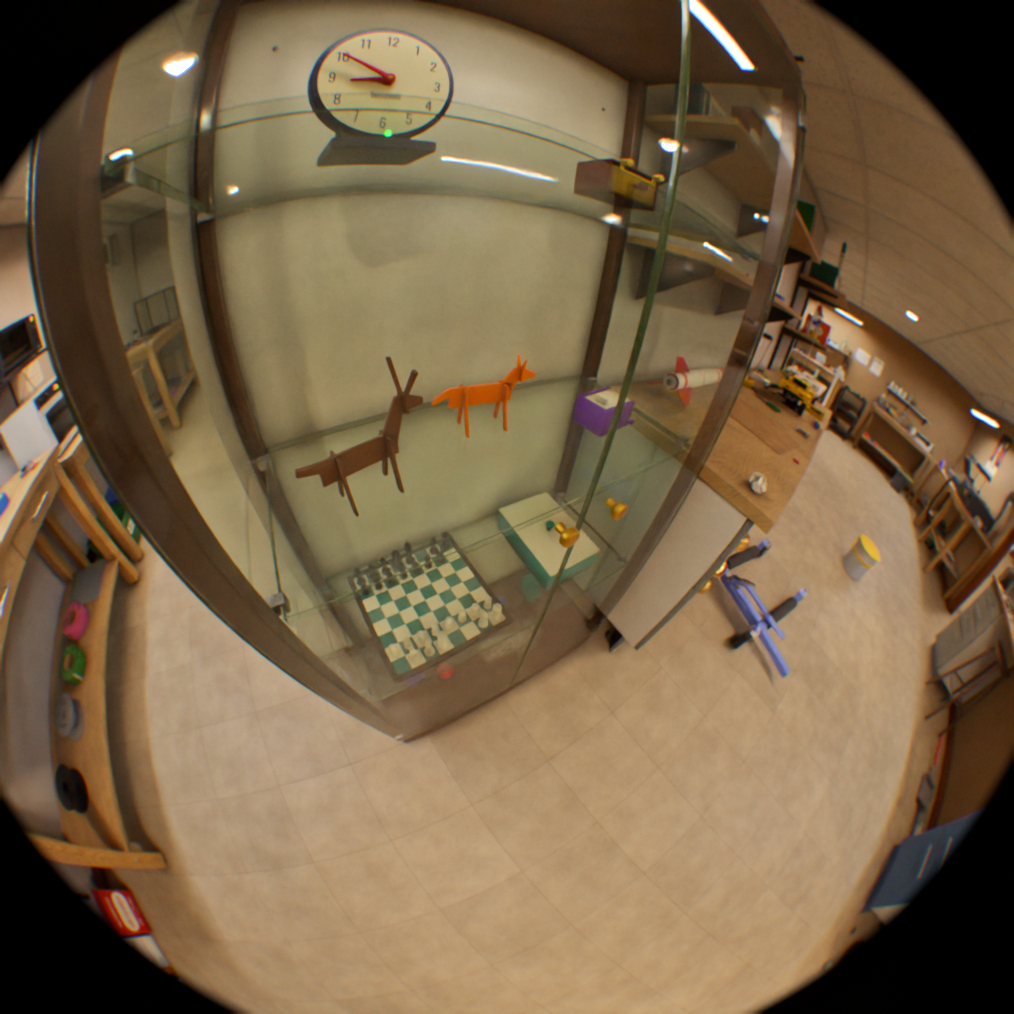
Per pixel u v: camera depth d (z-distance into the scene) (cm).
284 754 76.4
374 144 16.5
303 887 39.3
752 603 138.1
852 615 124.9
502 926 39.7
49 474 48.2
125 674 70.8
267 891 32.4
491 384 52.3
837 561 160.5
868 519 203.4
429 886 50.5
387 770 81.1
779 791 63.6
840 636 115.5
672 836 61.8
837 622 123.0
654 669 114.9
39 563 50.7
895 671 85.4
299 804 64.0
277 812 59.0
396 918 38.4
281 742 79.4
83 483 74.6
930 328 106.7
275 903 29.5
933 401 192.2
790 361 440.0
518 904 46.9
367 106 13.9
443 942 32.8
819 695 92.6
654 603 93.6
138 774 42.1
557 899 48.0
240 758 69.4
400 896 45.8
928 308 82.0
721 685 106.7
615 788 79.6
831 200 75.7
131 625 89.0
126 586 102.3
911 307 112.3
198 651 94.6
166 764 53.1
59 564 63.9
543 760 88.7
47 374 60.5
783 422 98.3
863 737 65.2
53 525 64.3
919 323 123.7
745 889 33.2
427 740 91.4
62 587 66.0
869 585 141.6
